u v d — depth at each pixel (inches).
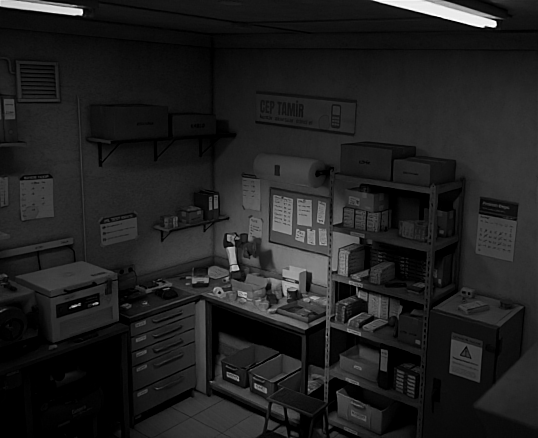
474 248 151.79
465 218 152.18
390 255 159.51
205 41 192.17
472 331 134.90
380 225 152.36
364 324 158.57
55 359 138.72
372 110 163.94
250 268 196.65
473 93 146.89
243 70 189.18
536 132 139.34
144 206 181.68
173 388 173.88
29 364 132.39
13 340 131.79
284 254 188.88
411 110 157.14
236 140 194.69
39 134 152.83
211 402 179.61
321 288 180.51
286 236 186.76
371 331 154.60
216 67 195.78
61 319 140.94
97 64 163.45
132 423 164.34
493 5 96.80
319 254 179.85
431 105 153.70
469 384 136.97
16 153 148.73
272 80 182.90
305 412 143.44
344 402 163.46
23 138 149.67
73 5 109.64
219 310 209.51
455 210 151.68
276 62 181.13
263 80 184.96
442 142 153.22
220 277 192.07
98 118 160.83
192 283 181.81
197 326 181.52
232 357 186.29
